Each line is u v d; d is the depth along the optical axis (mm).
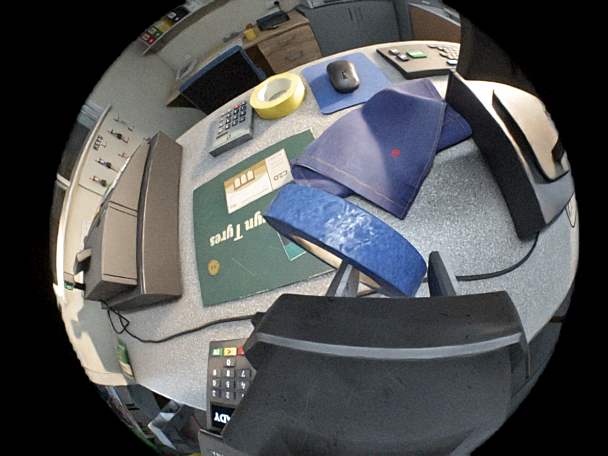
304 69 419
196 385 335
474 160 268
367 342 55
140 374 407
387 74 352
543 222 144
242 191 381
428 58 310
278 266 328
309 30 1005
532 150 148
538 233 186
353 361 53
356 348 55
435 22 615
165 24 518
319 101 377
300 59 1267
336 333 61
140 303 376
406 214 285
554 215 131
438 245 267
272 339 64
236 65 839
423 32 836
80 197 486
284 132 388
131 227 316
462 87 217
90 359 294
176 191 441
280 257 330
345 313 68
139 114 931
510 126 173
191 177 451
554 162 122
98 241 249
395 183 291
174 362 364
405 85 306
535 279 194
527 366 606
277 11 1027
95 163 577
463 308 55
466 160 273
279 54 1178
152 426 612
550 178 130
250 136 400
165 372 369
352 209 103
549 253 185
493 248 237
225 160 422
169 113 1275
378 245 101
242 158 407
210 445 111
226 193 391
